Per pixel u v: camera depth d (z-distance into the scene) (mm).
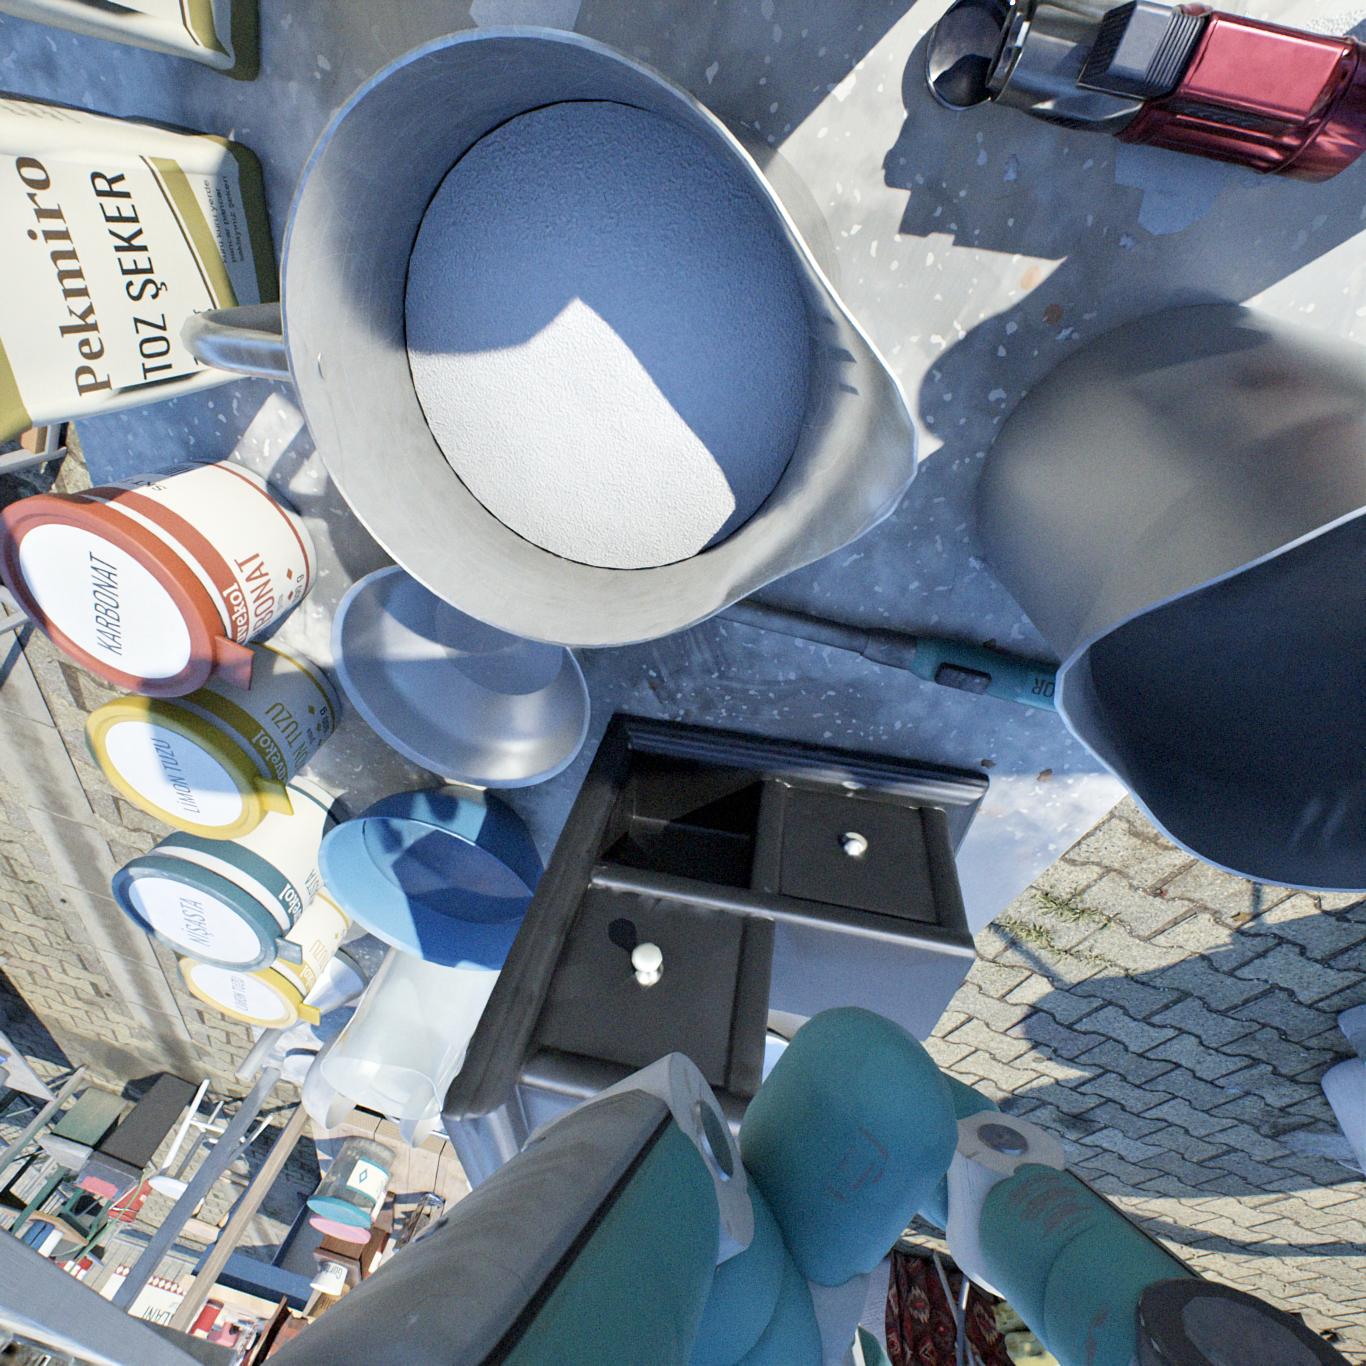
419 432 217
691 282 181
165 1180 3207
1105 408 216
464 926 518
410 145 156
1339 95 184
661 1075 64
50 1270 307
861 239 249
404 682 396
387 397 202
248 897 434
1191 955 1564
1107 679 257
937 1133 68
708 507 219
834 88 227
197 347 179
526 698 412
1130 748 203
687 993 285
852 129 232
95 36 203
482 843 411
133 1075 3782
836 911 318
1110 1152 2170
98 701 1803
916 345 266
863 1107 68
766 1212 68
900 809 381
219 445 355
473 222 184
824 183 242
